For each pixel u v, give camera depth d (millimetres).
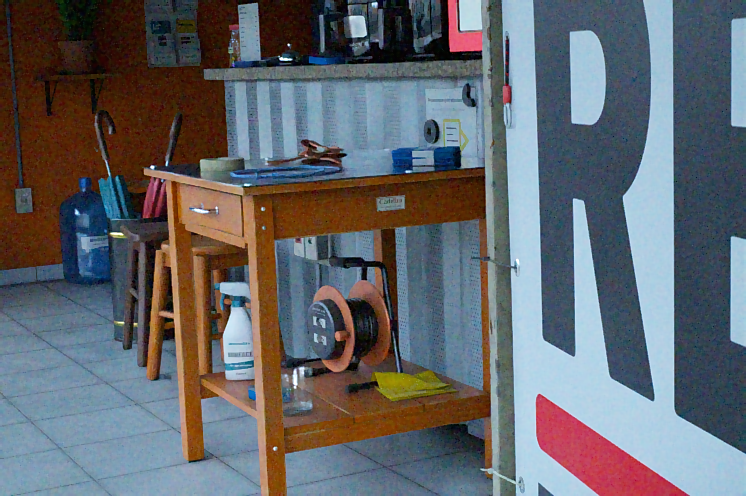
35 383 4176
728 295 1152
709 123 1164
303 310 4289
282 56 4175
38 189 6173
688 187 1212
